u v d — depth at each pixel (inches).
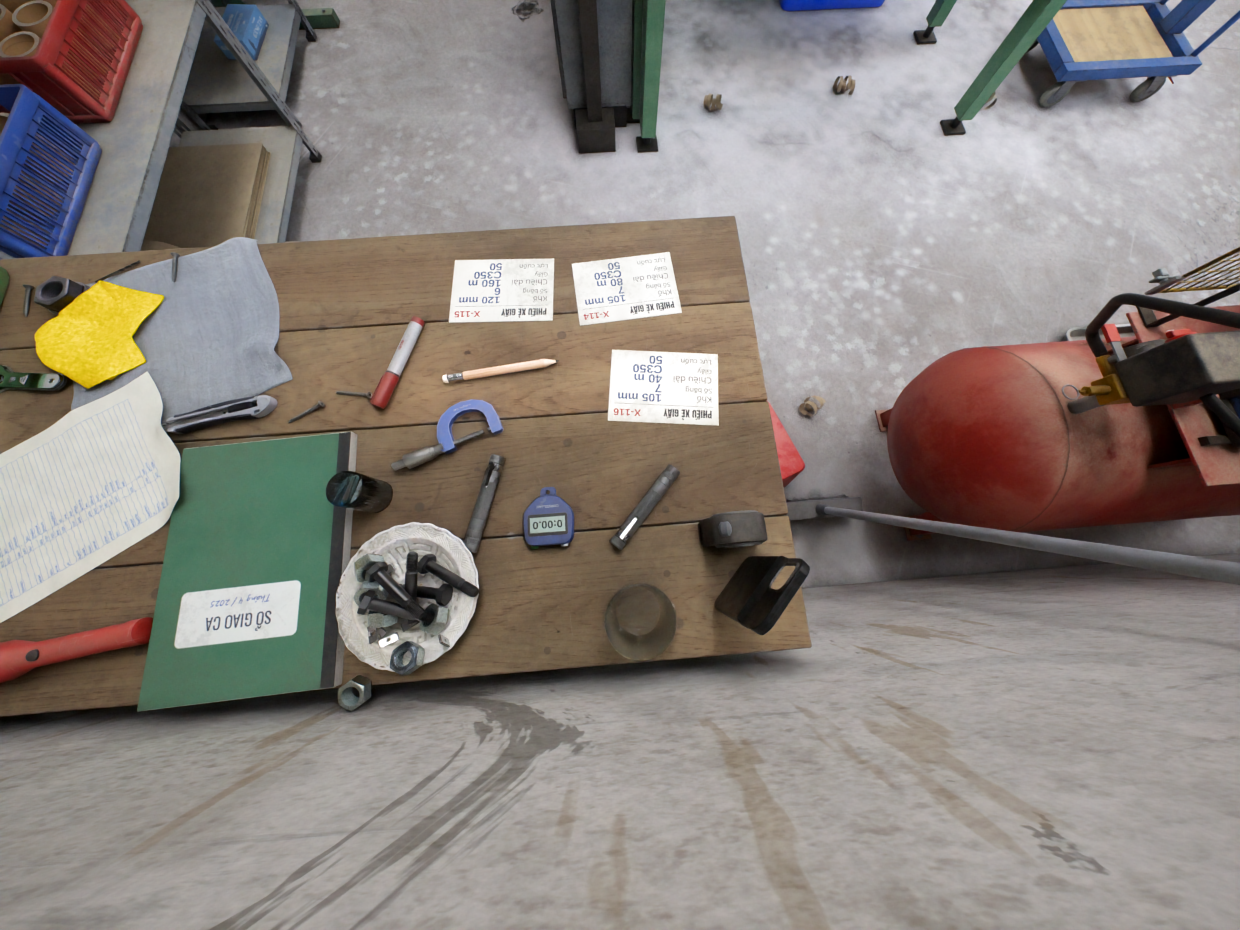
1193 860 6.53
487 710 15.93
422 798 10.08
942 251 63.81
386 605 16.71
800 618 18.57
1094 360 32.31
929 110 71.49
